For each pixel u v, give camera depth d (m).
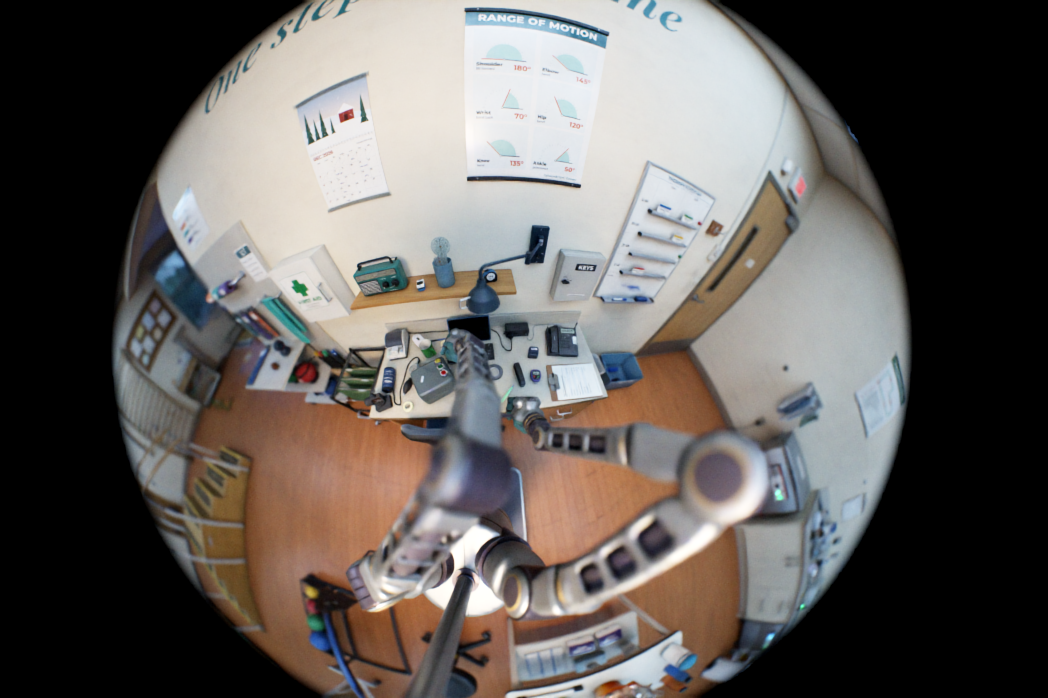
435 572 0.285
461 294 0.755
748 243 0.726
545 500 1.161
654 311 1.329
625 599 0.519
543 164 0.514
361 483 1.079
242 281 0.475
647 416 1.583
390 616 0.431
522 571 0.247
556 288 0.946
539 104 0.338
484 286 0.593
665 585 0.582
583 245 0.822
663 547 0.120
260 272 0.505
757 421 1.040
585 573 0.170
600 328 1.435
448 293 0.756
